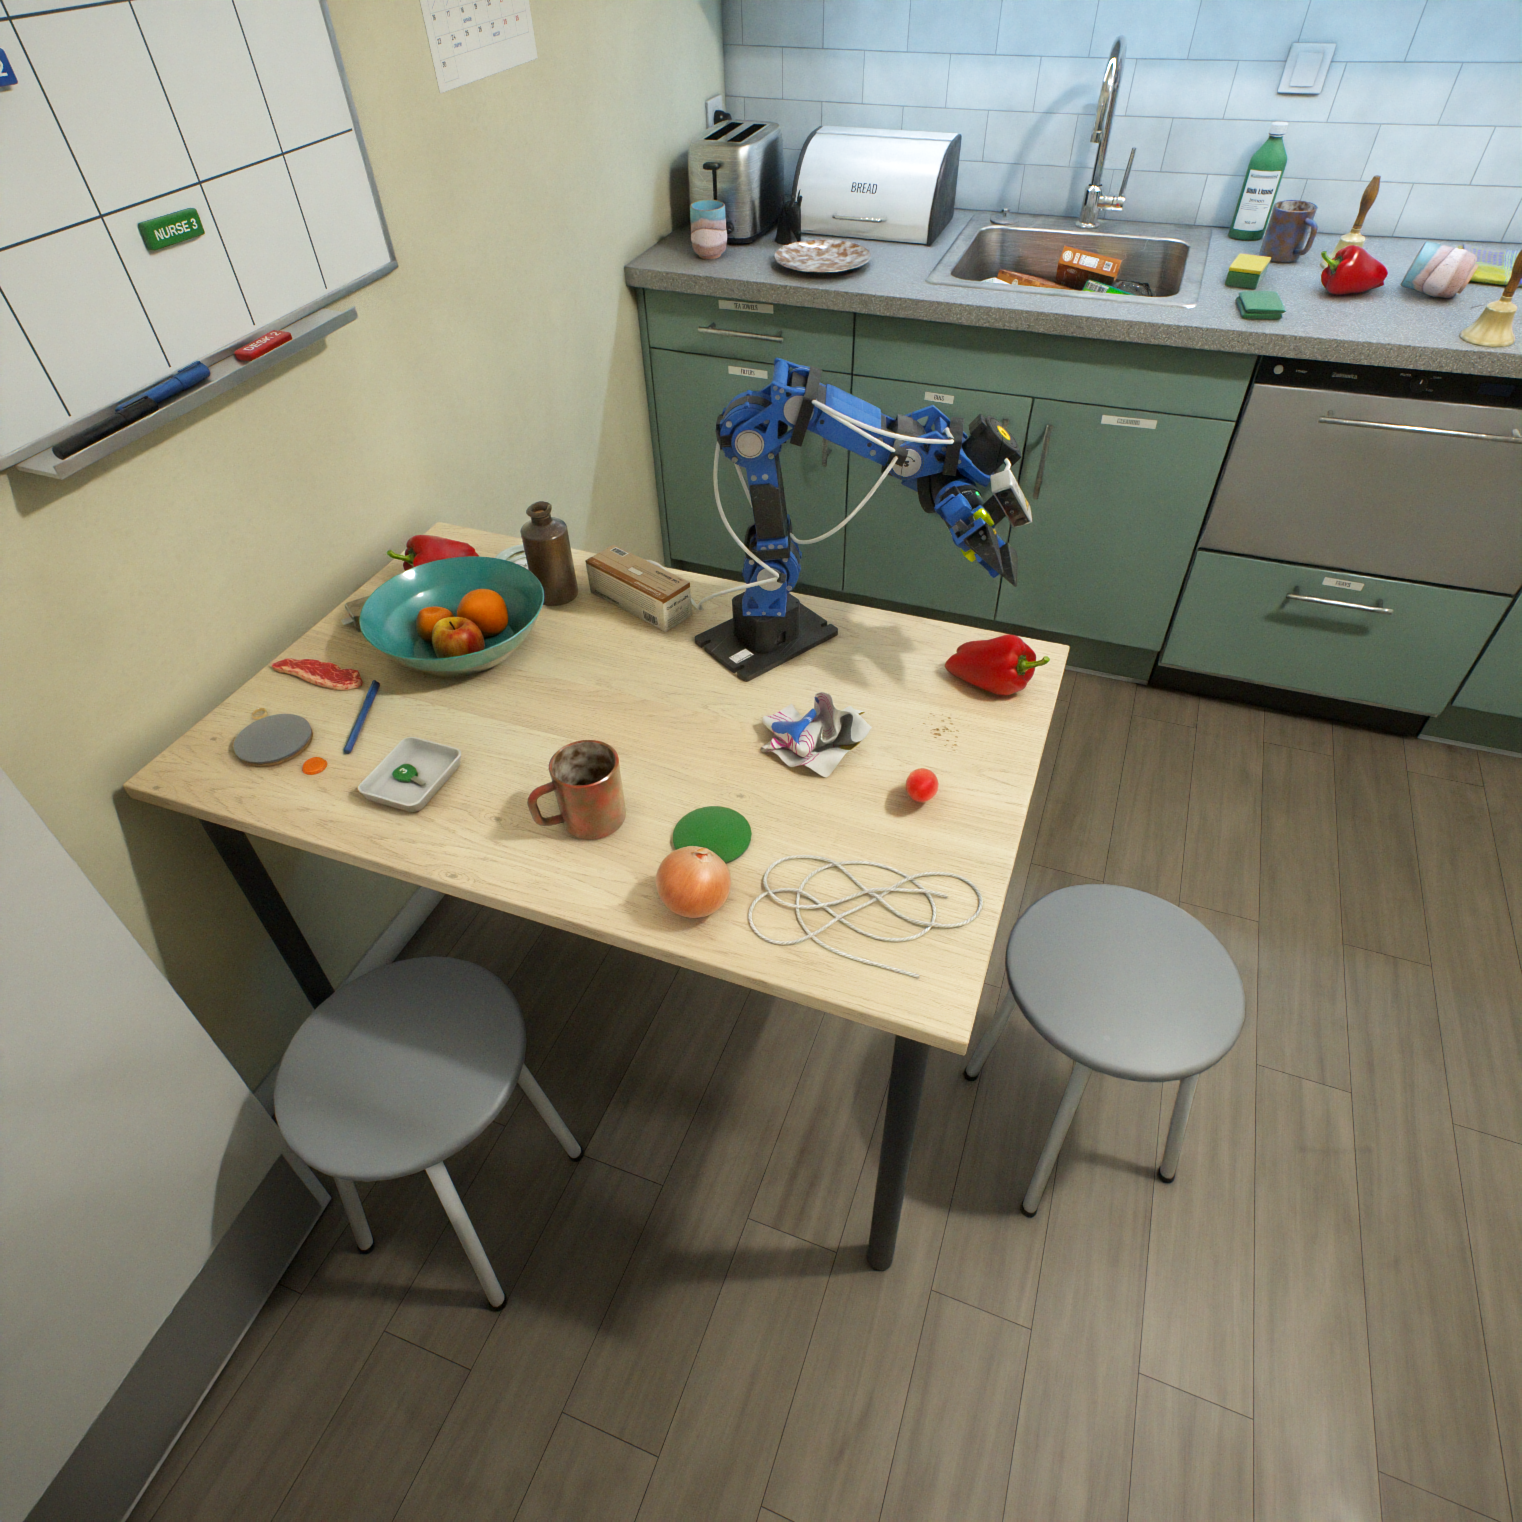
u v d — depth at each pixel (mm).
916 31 2254
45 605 1169
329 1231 1603
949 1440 1385
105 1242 1202
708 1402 1421
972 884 1136
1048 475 2209
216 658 1409
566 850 1190
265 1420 1423
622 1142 1695
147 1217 1257
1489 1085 1749
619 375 2291
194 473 1310
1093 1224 1586
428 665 1361
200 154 1211
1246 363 1929
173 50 1157
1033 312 1963
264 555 1446
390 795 1260
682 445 2494
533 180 1836
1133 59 2153
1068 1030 1328
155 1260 1286
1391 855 2123
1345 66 2048
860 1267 1545
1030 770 1274
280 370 1400
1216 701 2494
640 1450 1383
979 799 1238
